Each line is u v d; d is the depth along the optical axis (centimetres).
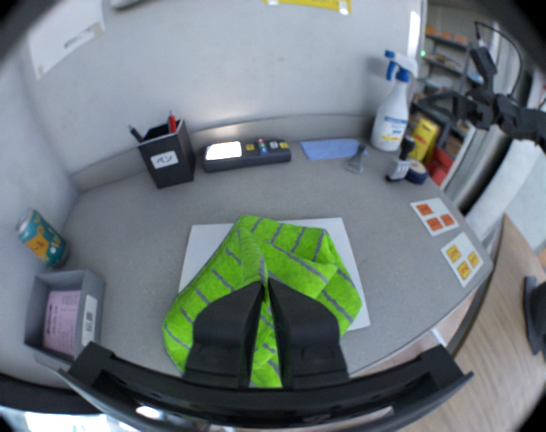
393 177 30.1
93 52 16.1
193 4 16.8
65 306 16.6
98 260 23.1
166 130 31.7
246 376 6.8
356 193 30.1
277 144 36.6
